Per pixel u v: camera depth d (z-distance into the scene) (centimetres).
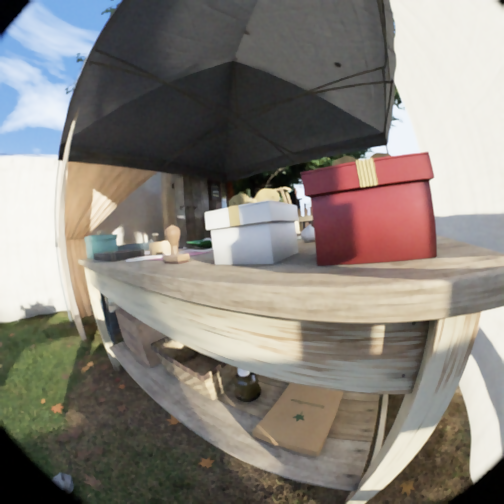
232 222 27.3
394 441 11.1
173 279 22.2
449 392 9.1
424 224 14.8
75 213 155.5
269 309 15.4
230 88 218.1
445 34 21.6
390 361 14.7
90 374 70.4
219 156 327.4
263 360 22.6
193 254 52.0
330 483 16.8
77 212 156.8
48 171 152.4
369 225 17.7
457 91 34.8
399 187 15.9
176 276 22.7
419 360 13.0
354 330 16.8
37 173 135.8
